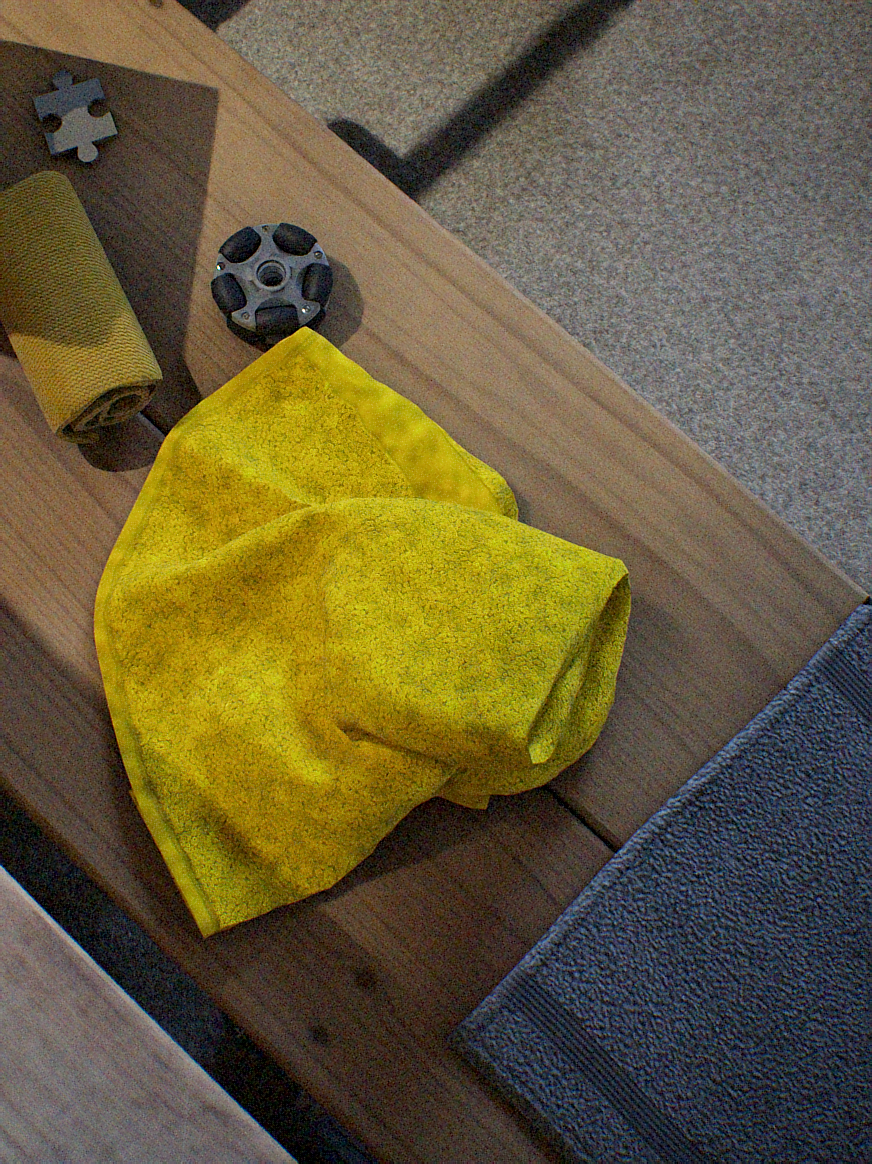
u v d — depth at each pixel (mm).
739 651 992
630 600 977
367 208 1076
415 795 935
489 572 949
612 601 974
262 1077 1368
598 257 1573
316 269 1036
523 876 956
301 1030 933
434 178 1597
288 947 947
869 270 1566
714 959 937
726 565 1007
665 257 1572
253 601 986
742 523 1014
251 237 1043
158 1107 487
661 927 943
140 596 988
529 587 942
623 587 971
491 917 950
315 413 1026
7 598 1006
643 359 1543
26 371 1013
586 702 961
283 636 982
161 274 1064
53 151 1085
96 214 1077
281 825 950
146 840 965
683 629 996
